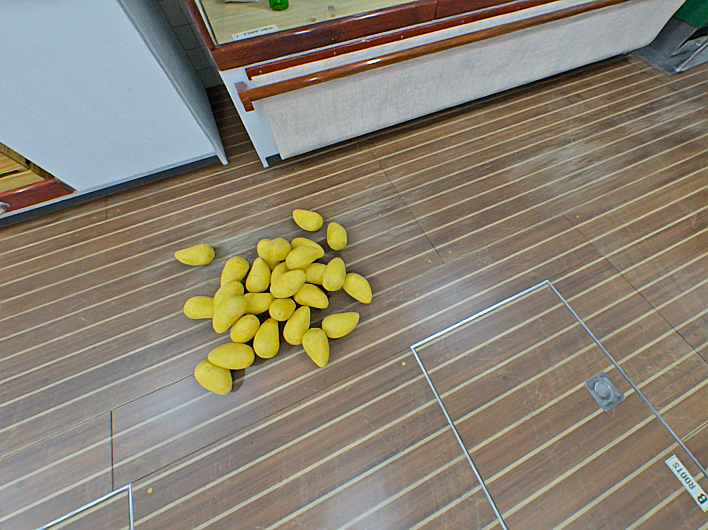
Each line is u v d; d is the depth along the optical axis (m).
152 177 0.900
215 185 0.901
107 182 0.806
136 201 0.872
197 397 0.615
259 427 0.587
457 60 0.803
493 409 0.602
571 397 0.612
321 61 0.681
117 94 0.634
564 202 0.862
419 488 0.539
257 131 0.790
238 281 0.712
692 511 0.522
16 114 0.590
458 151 0.969
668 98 1.101
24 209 0.789
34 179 0.738
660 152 0.962
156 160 0.810
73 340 0.673
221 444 0.574
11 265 0.769
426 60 0.759
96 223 0.834
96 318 0.699
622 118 1.046
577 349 0.659
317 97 0.717
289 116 0.731
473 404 0.607
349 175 0.919
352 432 0.582
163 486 0.542
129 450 0.570
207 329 0.684
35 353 0.660
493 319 0.694
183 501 0.532
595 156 0.954
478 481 0.544
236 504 0.529
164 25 0.831
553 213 0.843
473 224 0.826
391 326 0.686
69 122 0.642
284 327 0.686
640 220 0.829
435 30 0.742
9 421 0.595
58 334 0.680
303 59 0.664
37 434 0.584
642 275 0.746
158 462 0.560
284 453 0.566
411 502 0.529
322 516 0.520
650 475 0.548
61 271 0.760
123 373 0.638
